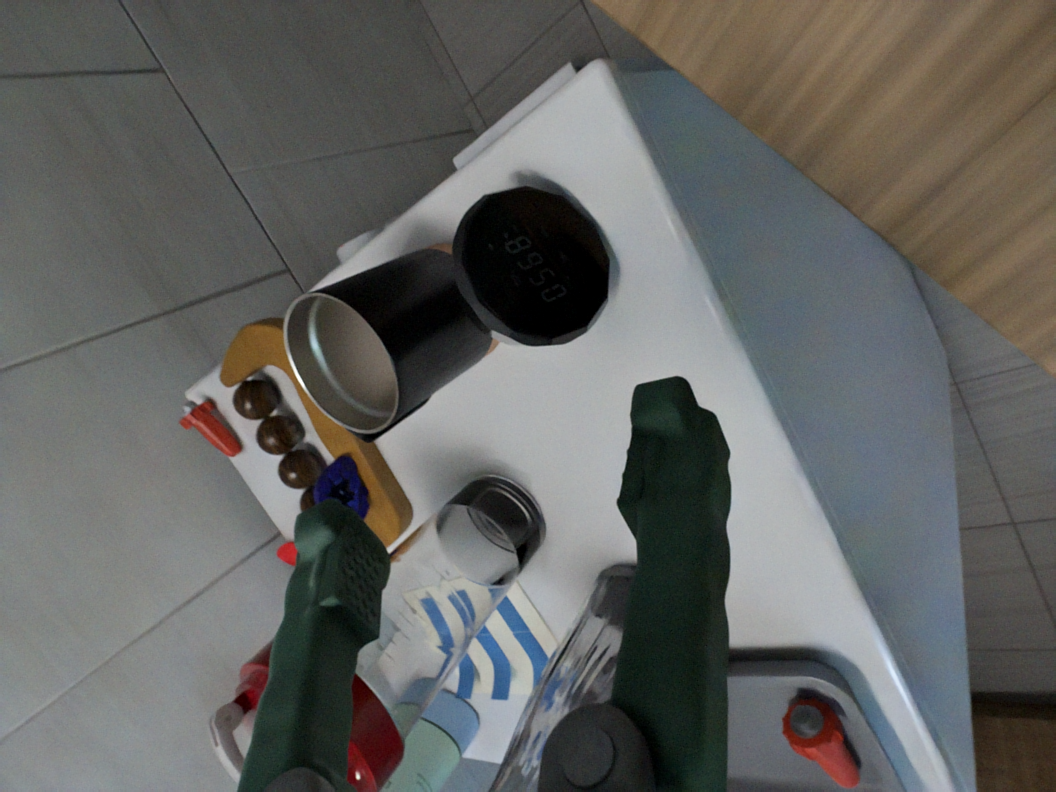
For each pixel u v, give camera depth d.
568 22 1.097
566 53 1.124
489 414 0.441
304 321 0.346
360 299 0.308
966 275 0.286
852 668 0.380
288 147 0.924
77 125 0.711
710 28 0.293
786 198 0.494
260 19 0.953
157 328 0.713
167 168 0.776
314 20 1.038
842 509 0.376
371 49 1.124
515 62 1.180
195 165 0.805
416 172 1.121
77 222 0.682
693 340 0.334
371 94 1.090
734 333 0.324
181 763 0.615
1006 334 0.288
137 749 0.592
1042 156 0.254
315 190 0.939
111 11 0.779
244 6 0.937
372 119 1.075
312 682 0.142
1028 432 1.024
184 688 0.635
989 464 1.080
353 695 0.304
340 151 0.999
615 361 0.366
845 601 0.361
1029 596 1.148
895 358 0.657
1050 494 1.051
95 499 0.623
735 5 0.283
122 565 0.625
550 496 0.448
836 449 0.402
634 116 0.304
